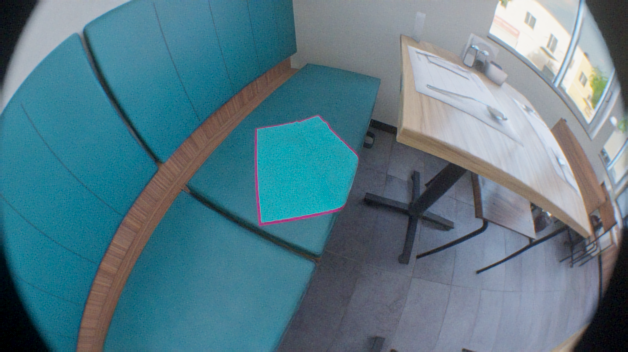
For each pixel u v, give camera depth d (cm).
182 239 35.7
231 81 57.6
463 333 43.5
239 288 30.5
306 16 85.7
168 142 41.8
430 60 34.3
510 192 44.6
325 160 50.8
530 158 15.7
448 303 56.7
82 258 15.8
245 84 65.0
